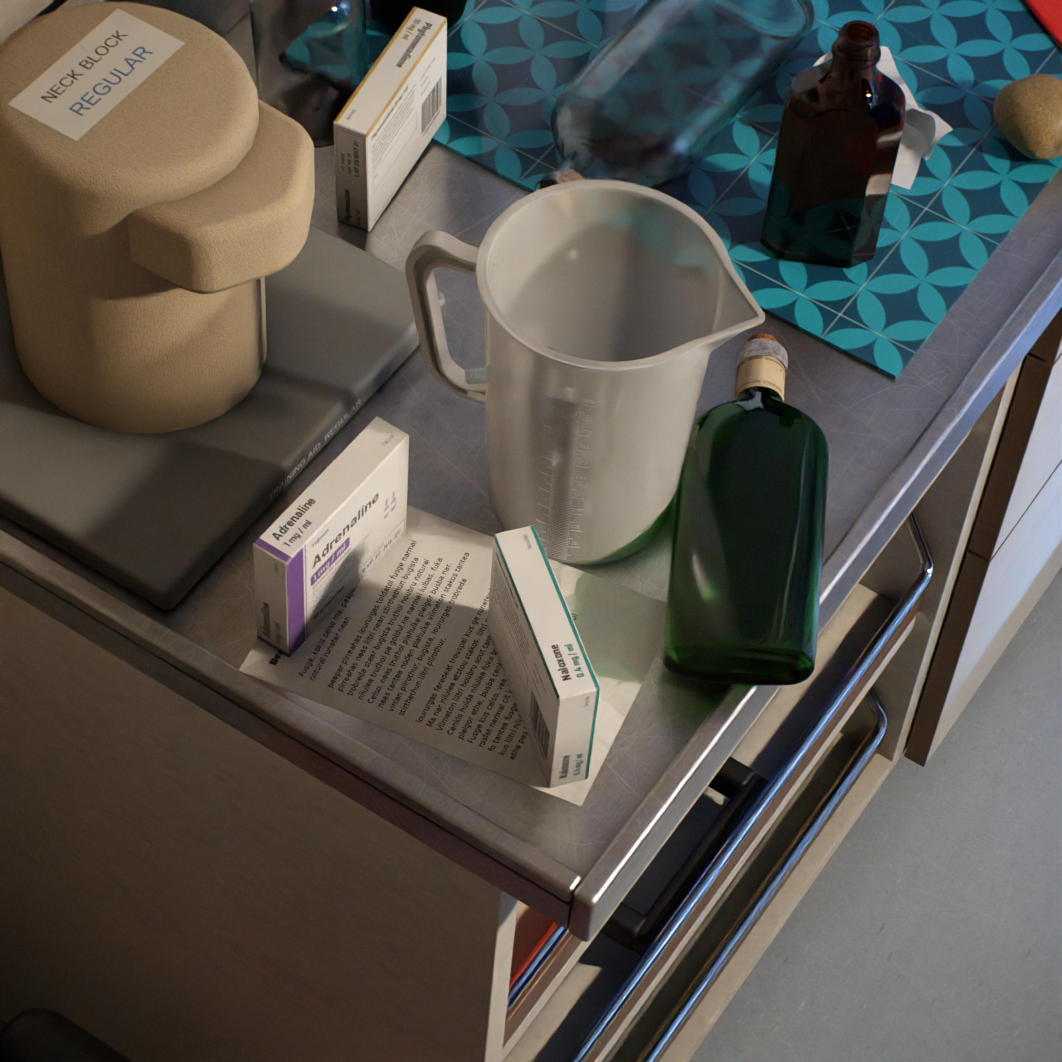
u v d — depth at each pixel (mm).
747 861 2075
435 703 1313
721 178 1528
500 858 1258
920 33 1607
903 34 1606
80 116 1255
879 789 2237
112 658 1350
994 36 1609
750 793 1823
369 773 1276
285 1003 1528
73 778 1482
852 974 2134
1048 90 1527
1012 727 2280
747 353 1425
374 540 1341
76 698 1408
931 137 1538
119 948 1619
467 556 1366
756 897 1994
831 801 2045
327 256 1455
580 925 1257
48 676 1409
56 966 1703
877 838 2209
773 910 2051
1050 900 2183
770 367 1417
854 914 2166
